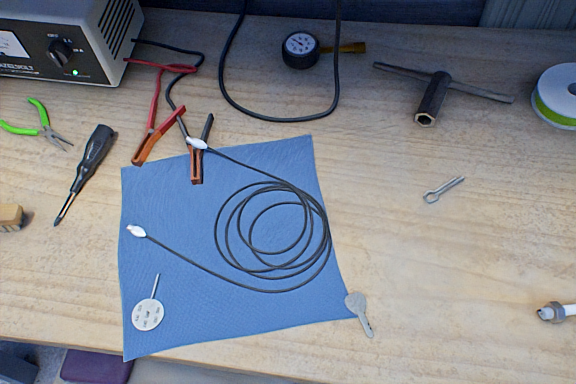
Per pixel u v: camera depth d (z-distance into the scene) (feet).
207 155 2.468
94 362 4.612
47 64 2.613
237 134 2.523
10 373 4.604
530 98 2.505
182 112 2.590
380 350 1.981
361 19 2.965
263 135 2.510
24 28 2.425
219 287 2.143
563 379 1.898
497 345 1.965
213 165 2.440
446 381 1.915
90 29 2.383
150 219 2.321
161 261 2.218
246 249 2.218
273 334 2.037
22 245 2.304
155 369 4.663
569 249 2.129
